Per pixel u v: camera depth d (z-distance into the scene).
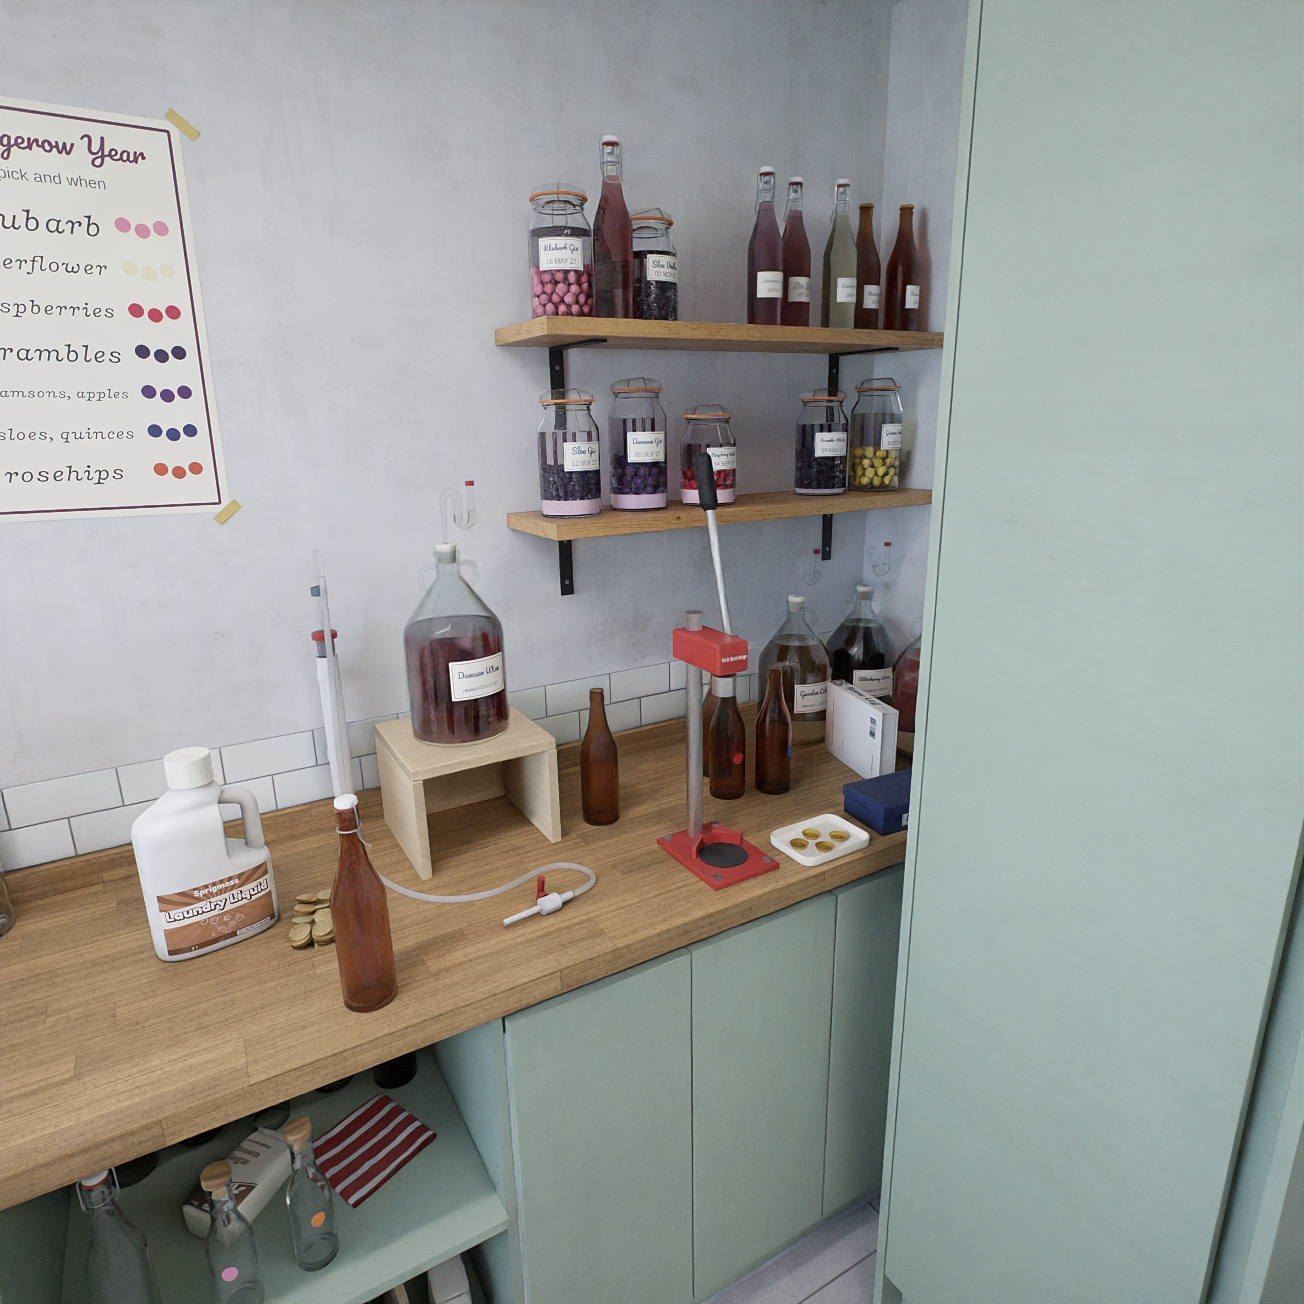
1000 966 1.166
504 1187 1.217
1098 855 1.010
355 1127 1.367
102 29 1.141
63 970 1.145
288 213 1.301
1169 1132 0.986
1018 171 0.963
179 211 1.229
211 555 1.354
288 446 1.375
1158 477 0.881
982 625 1.103
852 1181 1.634
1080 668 0.992
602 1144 1.268
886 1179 1.458
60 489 1.233
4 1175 0.832
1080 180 0.904
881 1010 1.554
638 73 1.530
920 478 1.904
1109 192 0.880
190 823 1.124
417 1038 1.038
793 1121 1.495
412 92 1.350
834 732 1.795
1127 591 0.929
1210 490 0.840
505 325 1.511
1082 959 1.051
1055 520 0.990
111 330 1.220
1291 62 0.731
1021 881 1.113
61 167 1.151
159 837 1.106
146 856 1.108
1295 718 0.806
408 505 1.496
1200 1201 0.966
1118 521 0.925
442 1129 1.368
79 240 1.179
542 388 1.573
